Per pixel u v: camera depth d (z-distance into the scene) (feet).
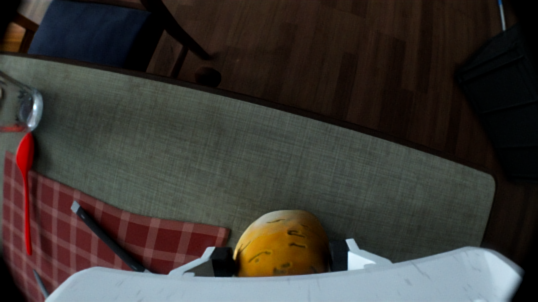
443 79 3.146
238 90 3.217
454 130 3.122
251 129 0.759
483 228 0.726
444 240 0.731
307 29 3.216
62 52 1.740
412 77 3.160
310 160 0.752
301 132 0.755
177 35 2.262
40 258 0.768
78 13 1.739
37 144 0.782
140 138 0.768
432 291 0.243
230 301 0.285
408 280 0.277
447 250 0.730
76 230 0.765
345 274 0.319
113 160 0.769
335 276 0.318
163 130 0.767
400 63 3.170
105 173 0.769
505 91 2.348
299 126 0.756
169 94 0.769
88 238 0.763
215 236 0.750
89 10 1.742
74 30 1.740
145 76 0.775
